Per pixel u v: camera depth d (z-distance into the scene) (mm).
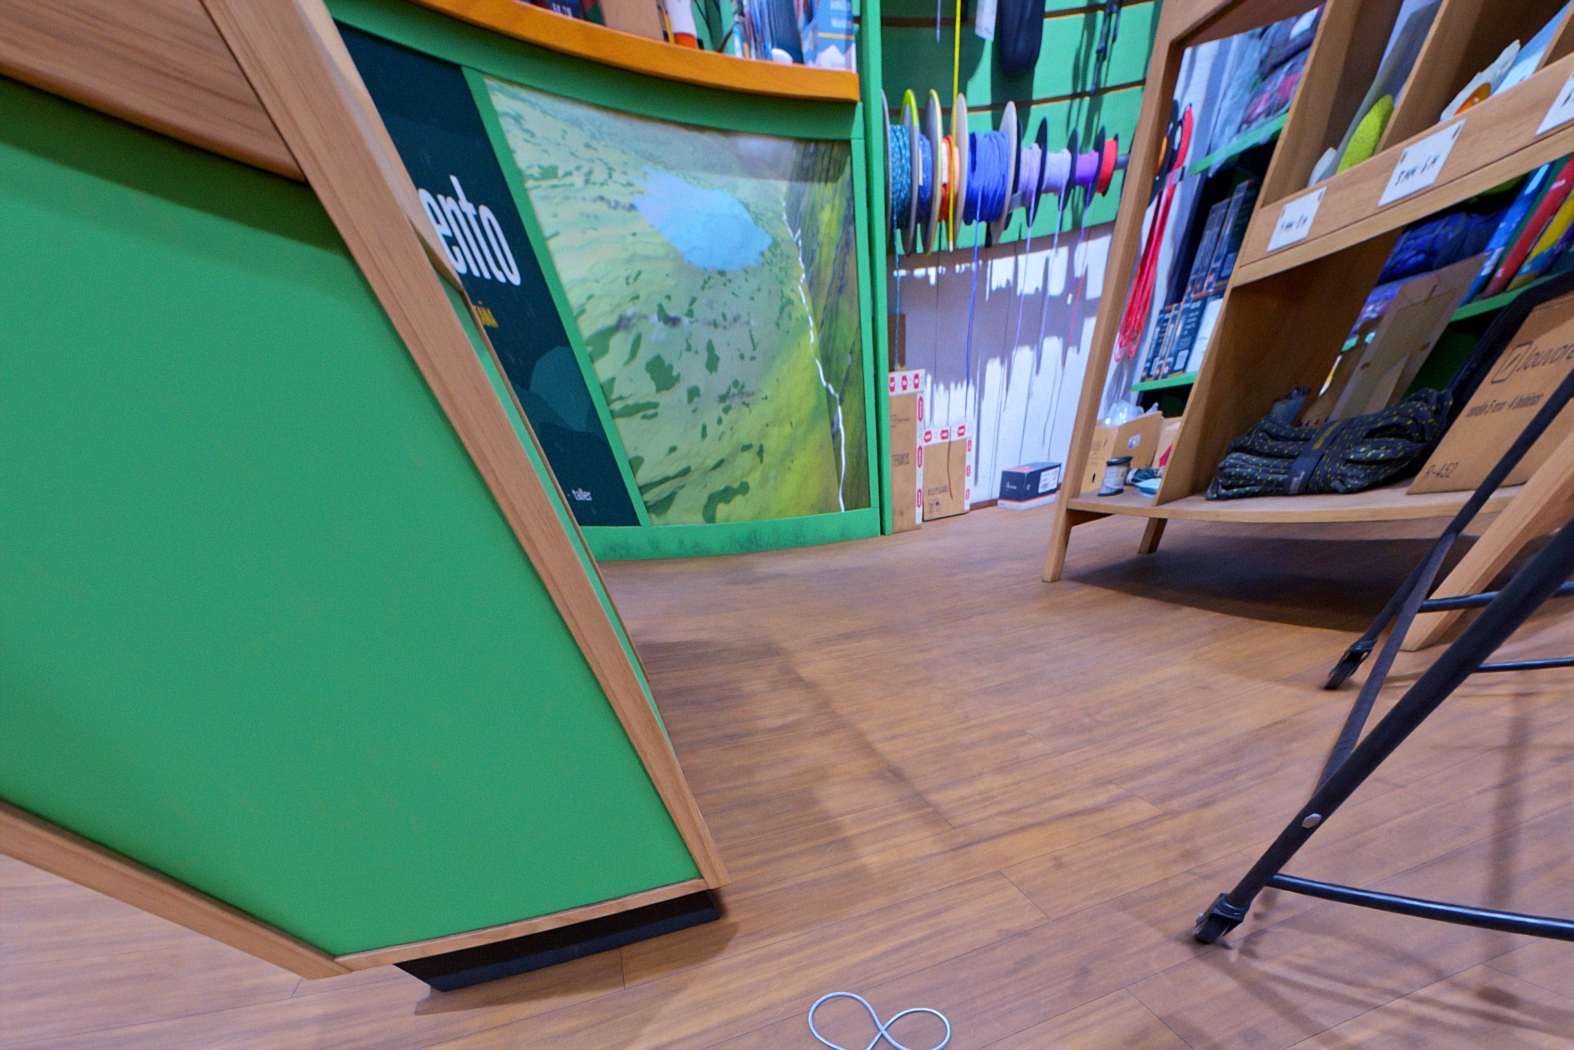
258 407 355
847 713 1343
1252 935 693
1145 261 2989
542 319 2234
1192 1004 616
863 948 716
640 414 2423
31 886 830
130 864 477
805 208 2329
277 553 386
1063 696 1333
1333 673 1173
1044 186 2641
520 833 546
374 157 327
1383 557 1740
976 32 2374
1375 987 620
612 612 1029
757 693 1466
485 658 442
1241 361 1542
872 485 2854
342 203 325
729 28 2884
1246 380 1577
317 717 440
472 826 526
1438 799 871
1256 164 2833
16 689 406
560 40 2005
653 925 733
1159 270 3113
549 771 513
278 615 402
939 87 2481
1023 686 1401
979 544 2690
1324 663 1293
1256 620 1554
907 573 2392
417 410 366
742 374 2467
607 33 2025
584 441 2412
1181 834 871
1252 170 2837
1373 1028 580
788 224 2329
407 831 512
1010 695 1364
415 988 693
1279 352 1577
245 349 345
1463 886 728
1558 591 1003
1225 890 762
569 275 2208
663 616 2020
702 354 2399
